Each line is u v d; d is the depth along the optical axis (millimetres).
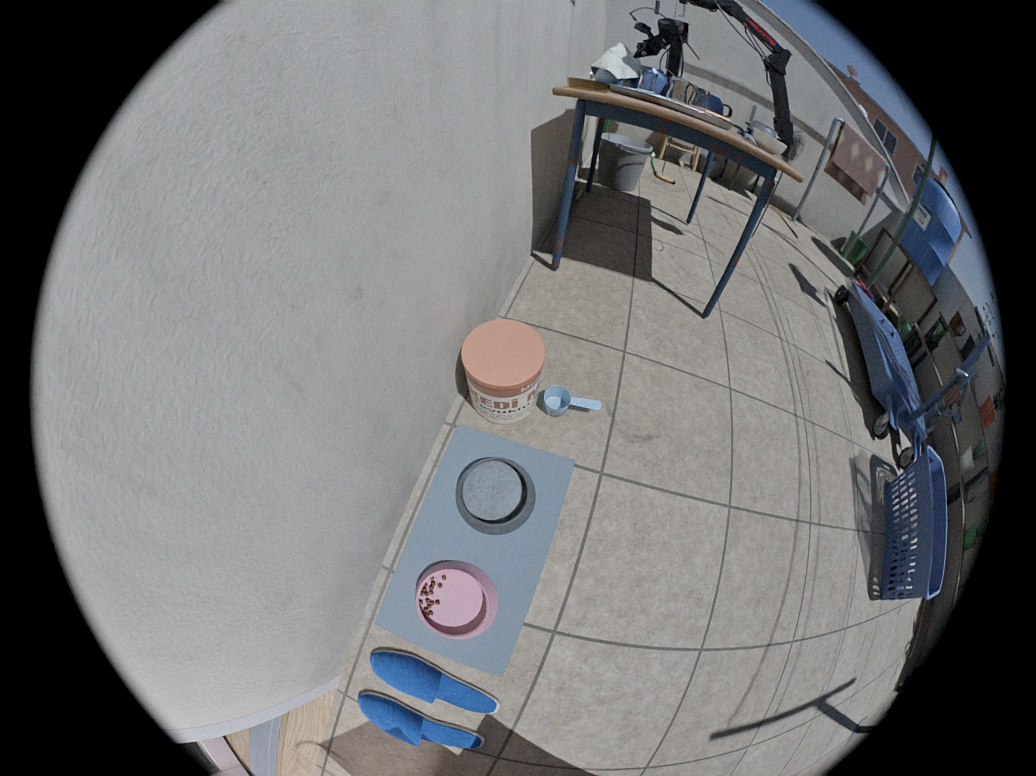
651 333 799
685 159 1882
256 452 194
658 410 677
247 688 125
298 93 101
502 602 469
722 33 683
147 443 85
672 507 562
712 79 1130
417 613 449
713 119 406
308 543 278
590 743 299
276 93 85
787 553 478
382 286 315
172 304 92
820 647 304
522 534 536
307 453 263
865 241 1326
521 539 532
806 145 1108
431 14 135
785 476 581
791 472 585
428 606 442
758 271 1046
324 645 308
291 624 237
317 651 287
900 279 982
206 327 125
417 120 237
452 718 335
